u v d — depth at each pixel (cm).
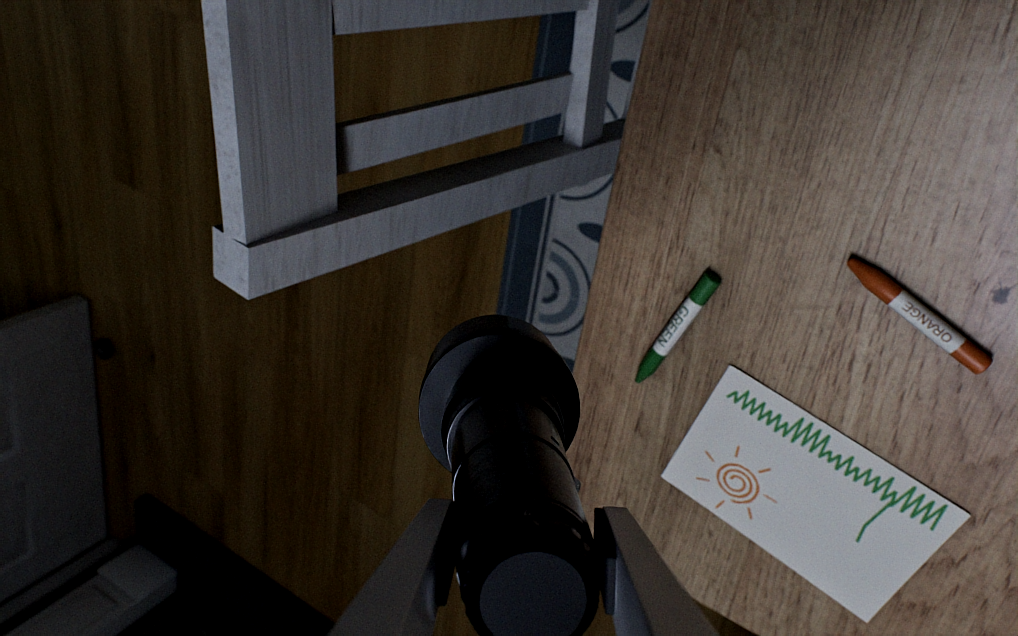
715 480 55.8
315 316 189.2
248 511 233.0
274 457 217.3
